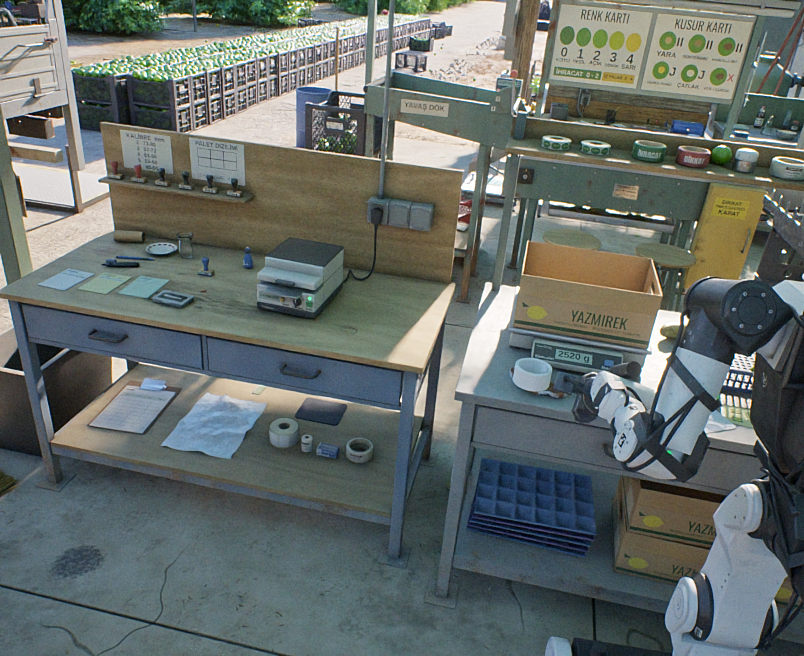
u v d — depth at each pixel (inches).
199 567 89.72
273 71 375.33
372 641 82.03
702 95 161.37
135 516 96.74
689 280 148.73
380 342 82.33
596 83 164.92
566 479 93.25
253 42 402.92
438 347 102.55
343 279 97.63
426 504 103.66
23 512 95.71
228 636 81.07
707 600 57.27
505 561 84.53
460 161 290.37
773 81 284.31
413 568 92.47
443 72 532.25
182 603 84.61
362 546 95.20
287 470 96.16
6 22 584.60
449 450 115.72
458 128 148.31
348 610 85.66
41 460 105.41
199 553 91.78
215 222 102.57
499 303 92.89
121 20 551.20
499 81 242.38
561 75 165.72
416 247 97.71
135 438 99.66
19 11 479.28
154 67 291.09
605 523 91.89
